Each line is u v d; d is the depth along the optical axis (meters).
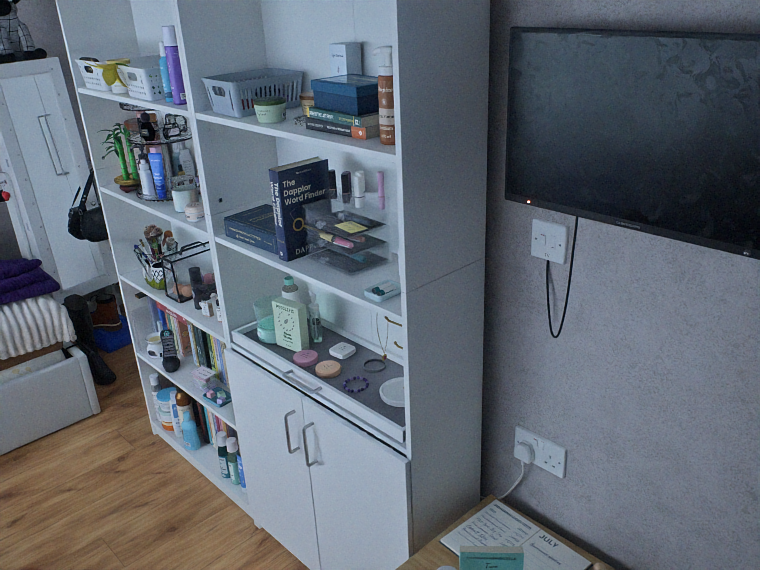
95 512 2.596
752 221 1.085
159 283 2.489
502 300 1.645
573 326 1.516
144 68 2.183
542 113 1.299
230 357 2.145
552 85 1.264
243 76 1.889
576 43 1.203
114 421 3.123
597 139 1.233
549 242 1.479
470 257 1.574
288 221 1.767
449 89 1.370
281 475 2.152
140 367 2.876
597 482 1.612
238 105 1.742
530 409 1.694
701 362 1.321
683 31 1.077
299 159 2.004
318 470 1.961
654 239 1.310
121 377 3.465
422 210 1.416
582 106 1.234
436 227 1.462
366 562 1.929
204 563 2.347
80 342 3.264
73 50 2.354
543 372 1.624
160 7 2.298
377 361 1.962
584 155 1.263
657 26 1.179
